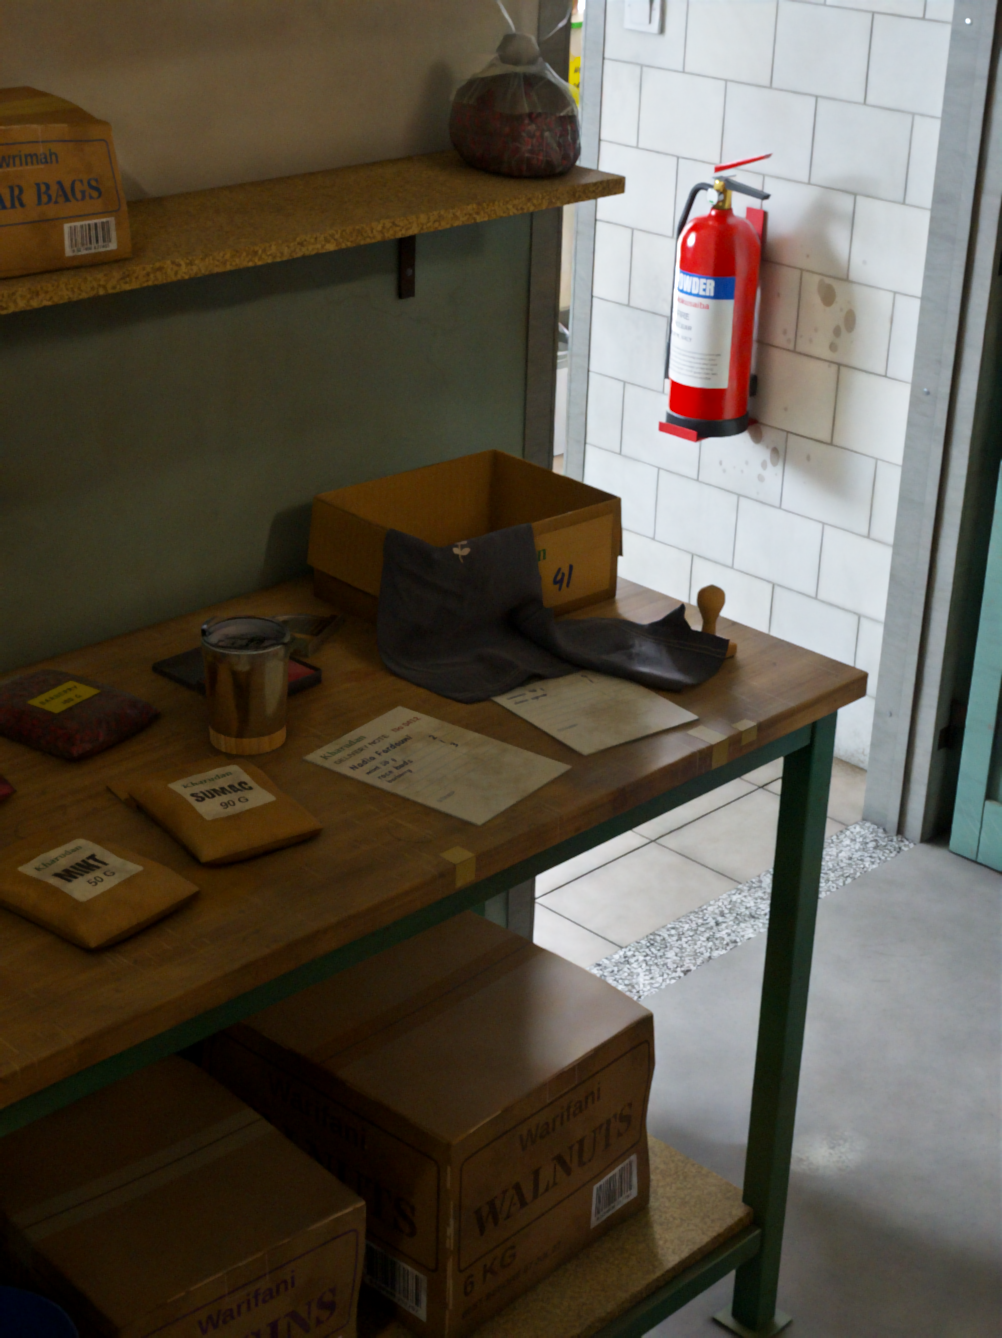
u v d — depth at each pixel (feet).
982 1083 10.152
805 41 11.928
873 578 12.642
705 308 12.274
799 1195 9.349
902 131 11.644
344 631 7.602
